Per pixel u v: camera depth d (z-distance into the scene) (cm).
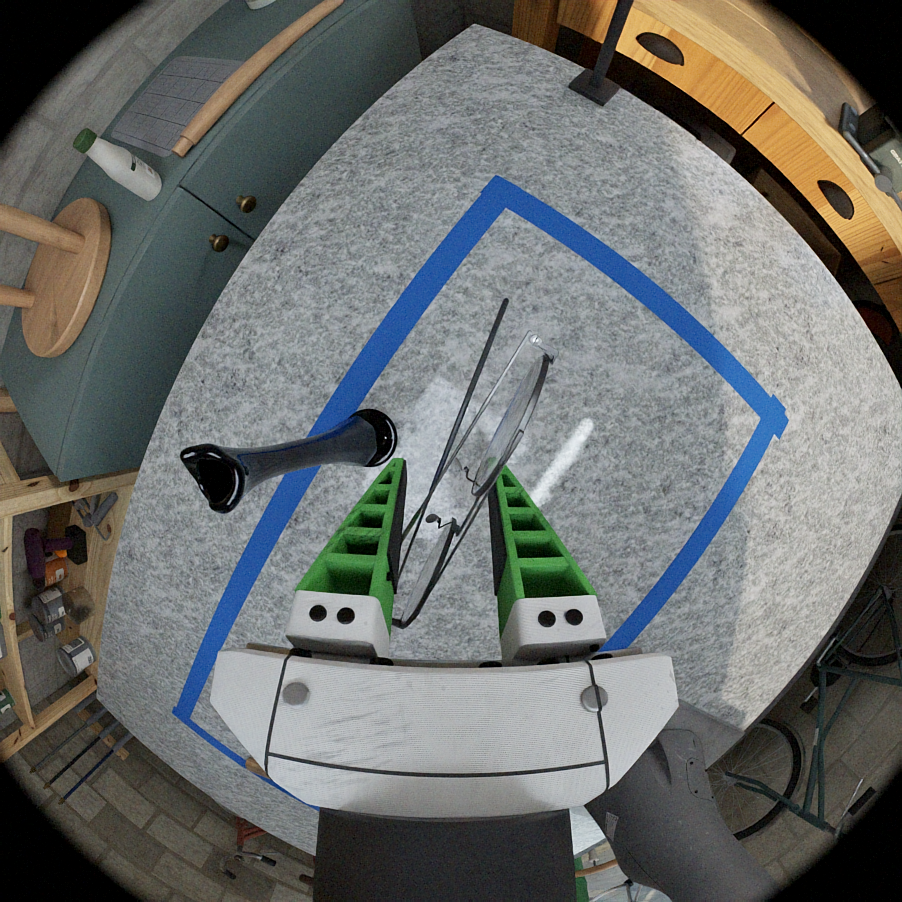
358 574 9.8
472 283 40.3
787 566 41.5
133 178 31.1
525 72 36.0
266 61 32.4
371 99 53.3
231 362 42.8
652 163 36.8
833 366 37.8
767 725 102.5
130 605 48.6
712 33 23.7
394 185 39.3
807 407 38.9
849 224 37.1
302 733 5.5
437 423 42.2
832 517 40.2
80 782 69.1
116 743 101.9
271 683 6.2
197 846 86.1
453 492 42.9
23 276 39.4
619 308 39.6
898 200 19.0
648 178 37.2
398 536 11.8
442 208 39.4
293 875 100.4
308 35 33.1
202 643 48.0
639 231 38.2
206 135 35.9
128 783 90.9
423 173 38.9
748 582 42.1
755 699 44.2
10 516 35.9
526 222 39.1
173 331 54.8
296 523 44.4
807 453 39.6
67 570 77.5
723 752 44.2
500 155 38.1
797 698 111.0
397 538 11.5
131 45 24.8
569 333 40.3
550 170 38.0
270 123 40.8
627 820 33.1
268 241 40.8
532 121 37.2
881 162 17.9
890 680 56.1
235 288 41.7
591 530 42.5
